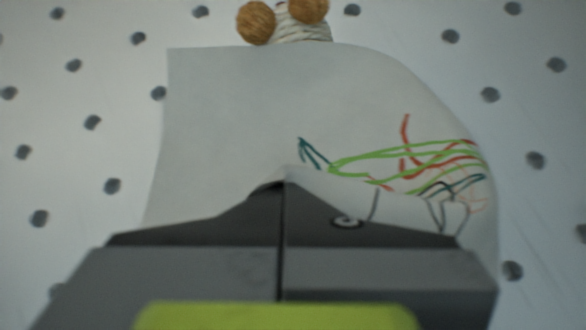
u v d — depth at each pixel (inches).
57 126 10.65
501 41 10.54
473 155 7.34
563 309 8.55
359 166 8.15
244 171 9.58
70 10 11.76
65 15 11.72
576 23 10.55
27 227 9.88
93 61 11.18
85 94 10.89
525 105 9.97
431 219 5.84
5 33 11.67
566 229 9.03
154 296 2.51
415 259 2.85
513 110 9.95
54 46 11.42
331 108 8.84
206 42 11.13
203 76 10.01
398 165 7.91
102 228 9.74
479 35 10.63
